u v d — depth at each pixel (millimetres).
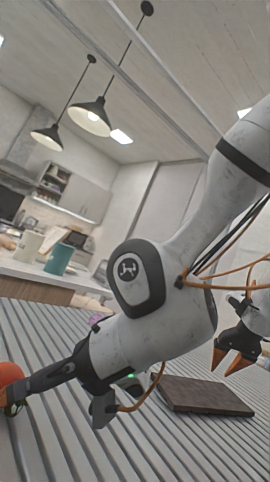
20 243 1225
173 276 331
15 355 550
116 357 317
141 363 321
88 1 1967
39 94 3712
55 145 2505
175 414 555
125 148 4479
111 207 4919
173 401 570
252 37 1757
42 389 324
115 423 455
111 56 2434
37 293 1096
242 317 557
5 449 333
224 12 1671
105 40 2274
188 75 2306
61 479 321
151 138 3757
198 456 453
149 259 327
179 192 3823
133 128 3661
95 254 4602
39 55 2834
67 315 935
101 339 331
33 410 415
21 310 813
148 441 452
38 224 4417
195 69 2211
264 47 1795
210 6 1667
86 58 2592
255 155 316
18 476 306
